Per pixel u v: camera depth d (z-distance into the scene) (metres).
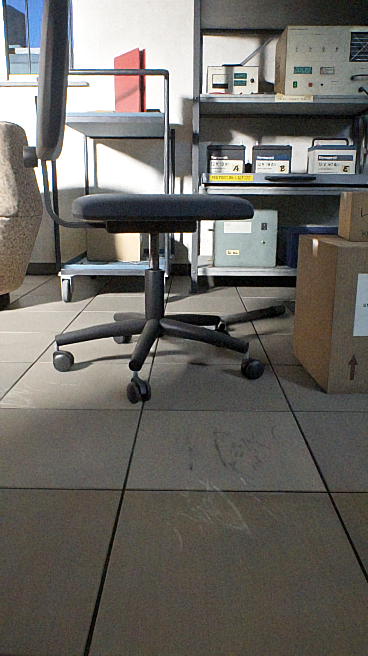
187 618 0.624
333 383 1.314
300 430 1.126
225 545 0.755
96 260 2.672
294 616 0.627
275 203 3.067
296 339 1.599
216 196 1.286
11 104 2.958
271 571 0.703
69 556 0.730
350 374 1.311
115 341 1.748
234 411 1.217
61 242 3.137
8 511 0.832
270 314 2.118
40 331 1.897
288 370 1.501
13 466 0.968
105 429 1.122
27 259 2.233
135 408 1.230
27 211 2.078
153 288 1.465
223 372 1.480
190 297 2.519
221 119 2.962
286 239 2.715
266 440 1.076
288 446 1.051
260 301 2.440
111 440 1.072
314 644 0.588
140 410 1.225
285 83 2.452
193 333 1.450
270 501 0.864
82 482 0.916
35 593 0.661
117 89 2.408
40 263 3.163
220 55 2.884
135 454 1.016
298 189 2.507
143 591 0.666
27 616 0.625
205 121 2.966
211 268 2.602
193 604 0.646
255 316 2.062
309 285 1.460
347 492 0.893
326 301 1.317
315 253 1.402
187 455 1.013
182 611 0.635
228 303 2.389
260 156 2.565
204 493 0.886
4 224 1.994
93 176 3.045
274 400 1.282
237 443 1.062
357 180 2.503
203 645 0.586
